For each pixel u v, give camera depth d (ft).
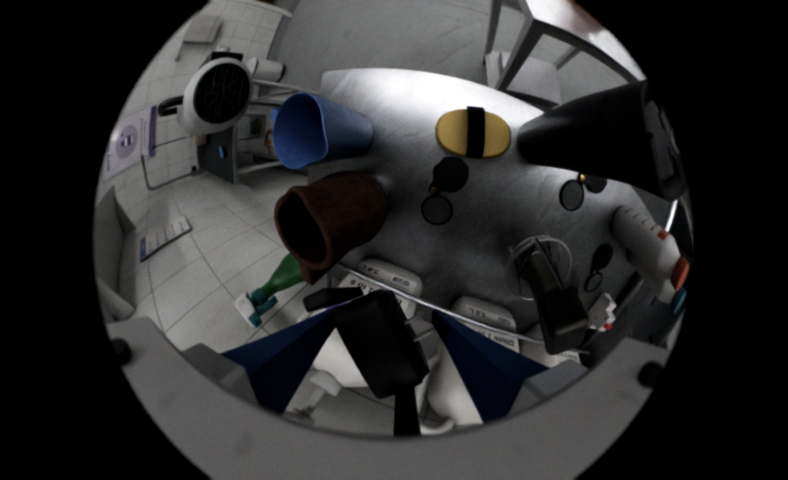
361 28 2.248
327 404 0.713
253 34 1.646
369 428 0.639
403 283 1.099
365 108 0.856
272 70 2.922
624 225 0.413
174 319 0.590
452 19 1.634
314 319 0.269
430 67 2.484
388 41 2.357
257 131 3.148
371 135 0.900
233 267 1.316
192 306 0.790
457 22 1.652
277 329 1.029
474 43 1.863
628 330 0.377
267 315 1.088
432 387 0.741
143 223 0.929
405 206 1.051
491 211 0.877
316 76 3.218
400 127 0.851
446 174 0.862
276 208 0.622
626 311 0.481
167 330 0.476
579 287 0.792
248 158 4.591
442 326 0.307
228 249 1.471
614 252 0.575
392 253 1.236
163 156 1.526
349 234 0.690
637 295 1.110
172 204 1.663
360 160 1.017
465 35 1.810
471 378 0.172
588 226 0.643
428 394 0.743
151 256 0.766
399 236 1.156
